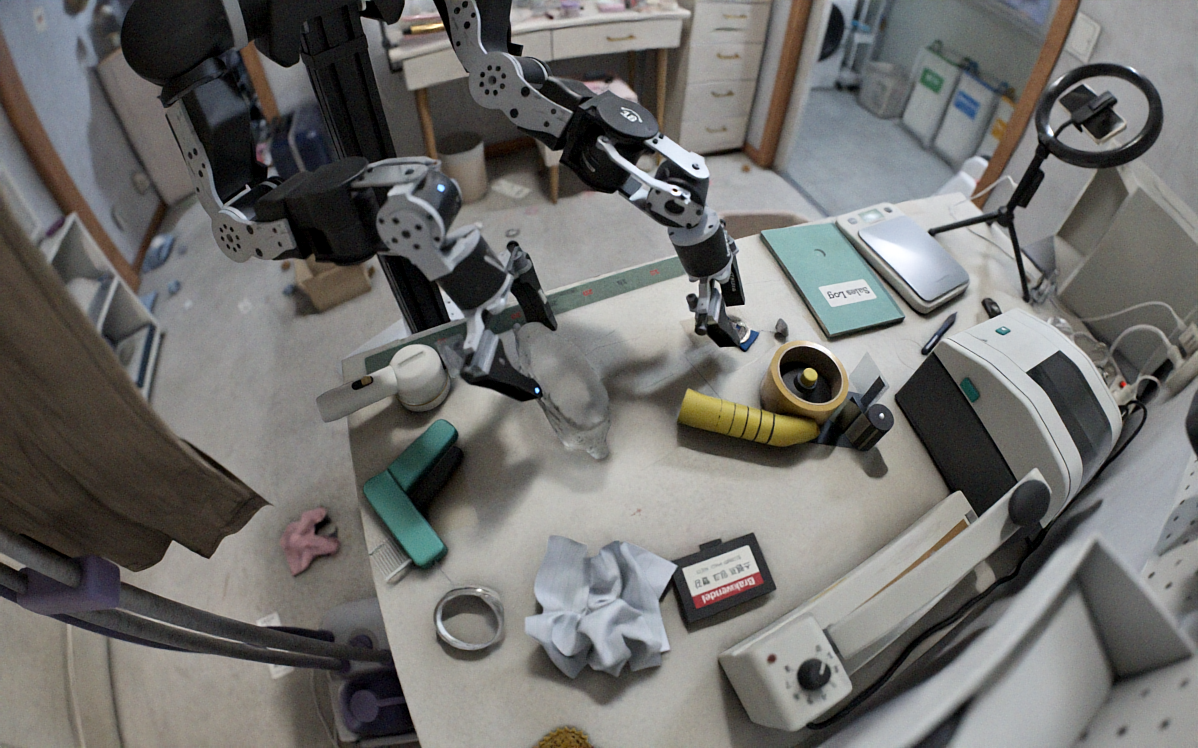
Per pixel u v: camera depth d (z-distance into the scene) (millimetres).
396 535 430
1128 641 112
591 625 353
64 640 656
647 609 403
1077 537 374
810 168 2165
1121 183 601
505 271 415
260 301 1631
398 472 468
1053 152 506
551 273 1692
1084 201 703
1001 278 697
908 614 306
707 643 401
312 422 1342
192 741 755
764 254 689
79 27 991
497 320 608
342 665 766
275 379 1427
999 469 399
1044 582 141
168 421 1314
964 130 2134
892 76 2639
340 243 367
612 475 495
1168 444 317
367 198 360
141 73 230
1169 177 525
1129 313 562
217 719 814
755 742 346
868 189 2100
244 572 1063
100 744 577
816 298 625
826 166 2190
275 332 1541
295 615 1018
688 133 1977
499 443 513
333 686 813
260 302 1628
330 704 901
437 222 338
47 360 150
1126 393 479
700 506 477
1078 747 98
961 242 745
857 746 124
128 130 1614
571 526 464
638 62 2019
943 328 608
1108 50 538
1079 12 554
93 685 684
